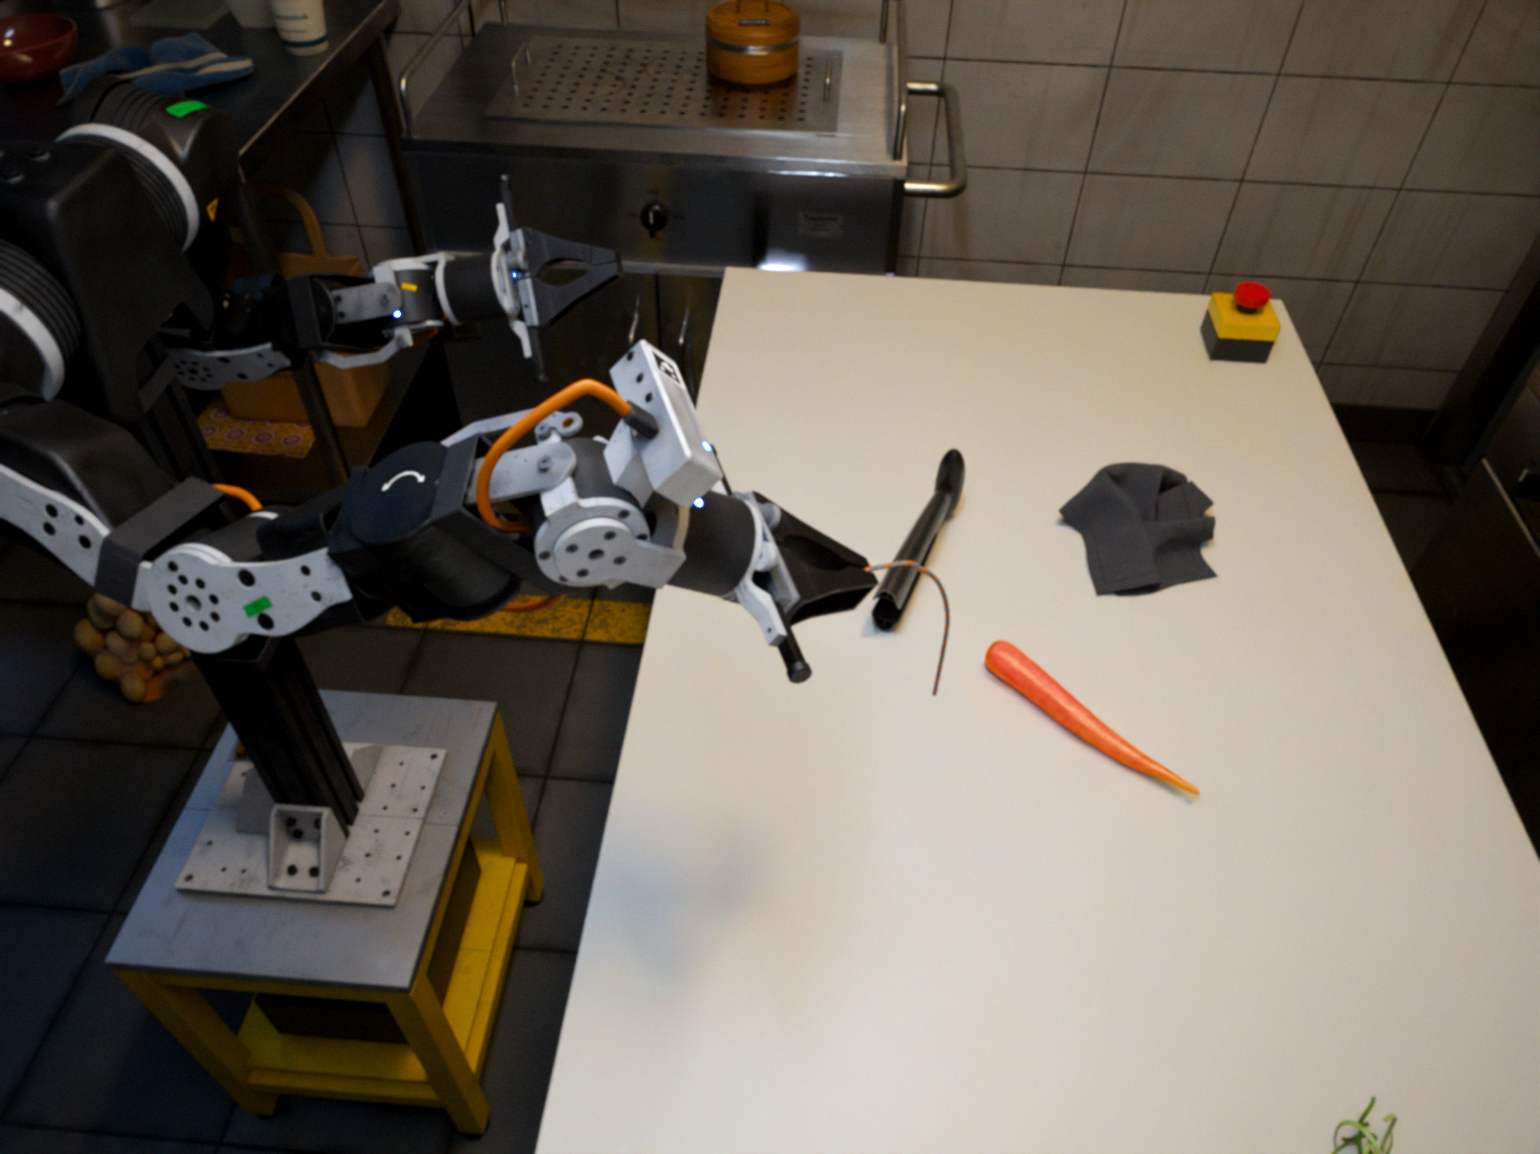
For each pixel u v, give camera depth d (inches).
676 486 19.40
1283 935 31.66
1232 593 41.31
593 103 65.34
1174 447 47.44
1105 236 86.68
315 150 86.94
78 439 23.51
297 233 92.43
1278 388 50.64
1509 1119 28.21
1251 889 32.68
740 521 22.71
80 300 26.84
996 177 83.96
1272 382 50.96
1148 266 88.22
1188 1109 28.25
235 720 41.20
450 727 51.98
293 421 82.40
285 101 63.45
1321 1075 28.91
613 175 62.71
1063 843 33.66
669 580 22.39
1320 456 47.17
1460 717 37.35
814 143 62.53
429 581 21.57
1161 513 43.81
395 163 83.52
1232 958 31.15
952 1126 27.87
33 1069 58.49
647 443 19.81
